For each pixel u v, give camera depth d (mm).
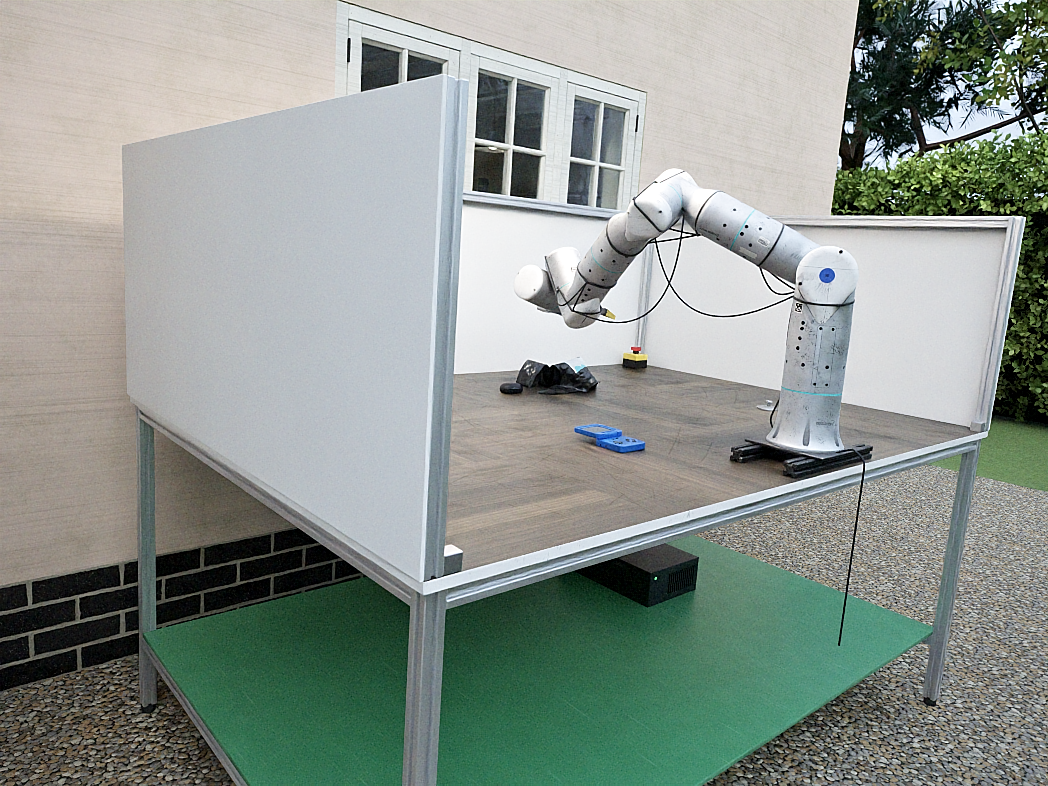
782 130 4123
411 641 993
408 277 919
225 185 1336
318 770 1509
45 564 2098
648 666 1979
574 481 1412
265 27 2246
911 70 8846
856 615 2362
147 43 2051
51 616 2124
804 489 1560
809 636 2204
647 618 2246
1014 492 4791
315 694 1760
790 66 4072
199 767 1834
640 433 1848
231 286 1344
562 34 2996
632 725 1723
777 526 3844
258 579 2517
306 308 1129
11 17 1852
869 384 2433
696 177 3701
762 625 2252
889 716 2243
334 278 1059
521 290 2104
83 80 1970
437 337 896
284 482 1224
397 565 977
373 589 2314
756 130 3965
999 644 2743
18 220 1927
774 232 1673
